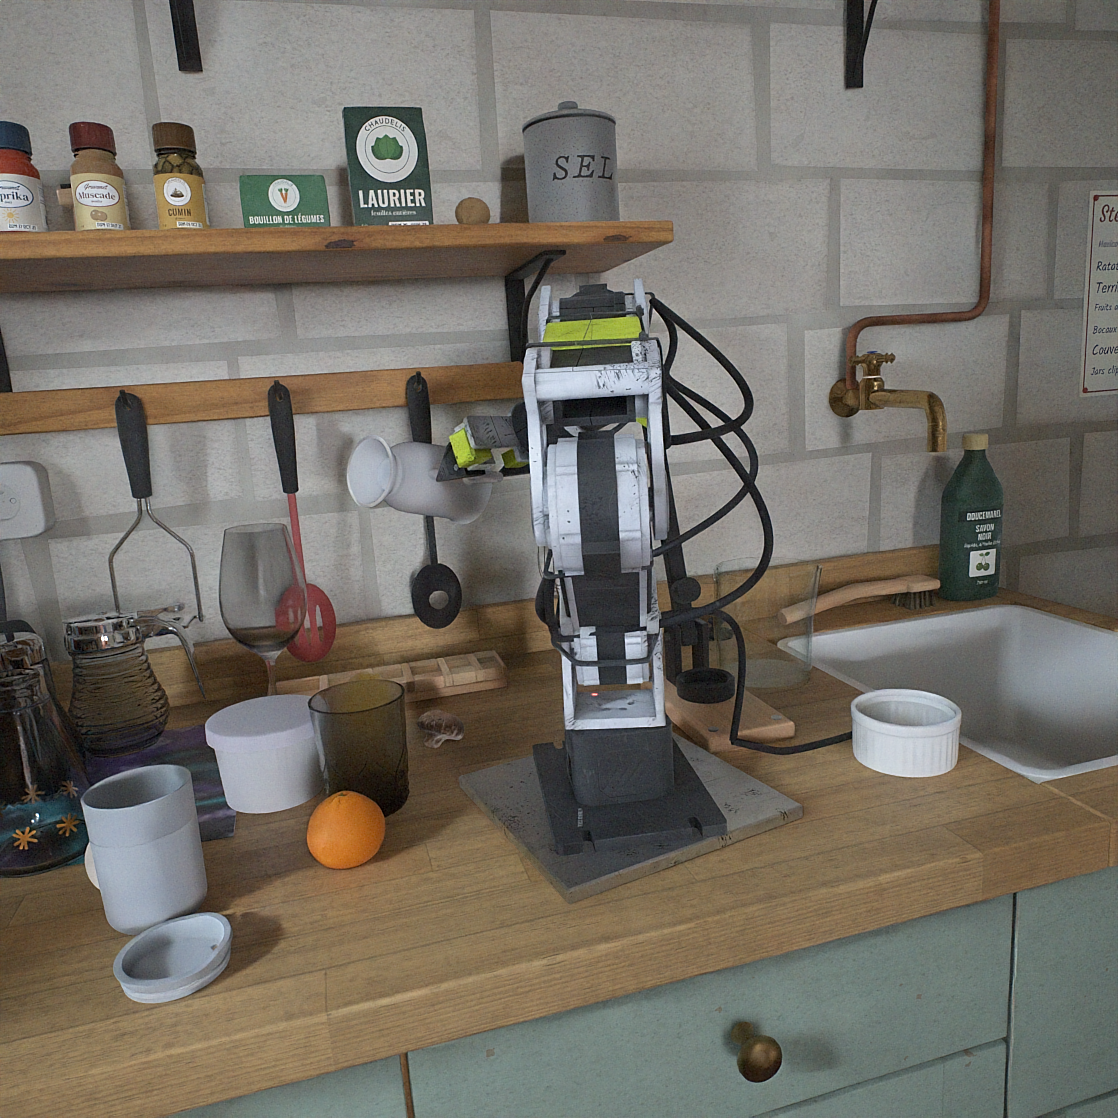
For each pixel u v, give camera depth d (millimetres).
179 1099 470
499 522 1105
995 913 653
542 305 640
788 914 562
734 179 1110
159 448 979
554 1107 574
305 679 994
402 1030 500
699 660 918
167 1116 501
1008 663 1200
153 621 872
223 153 944
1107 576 1399
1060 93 1217
